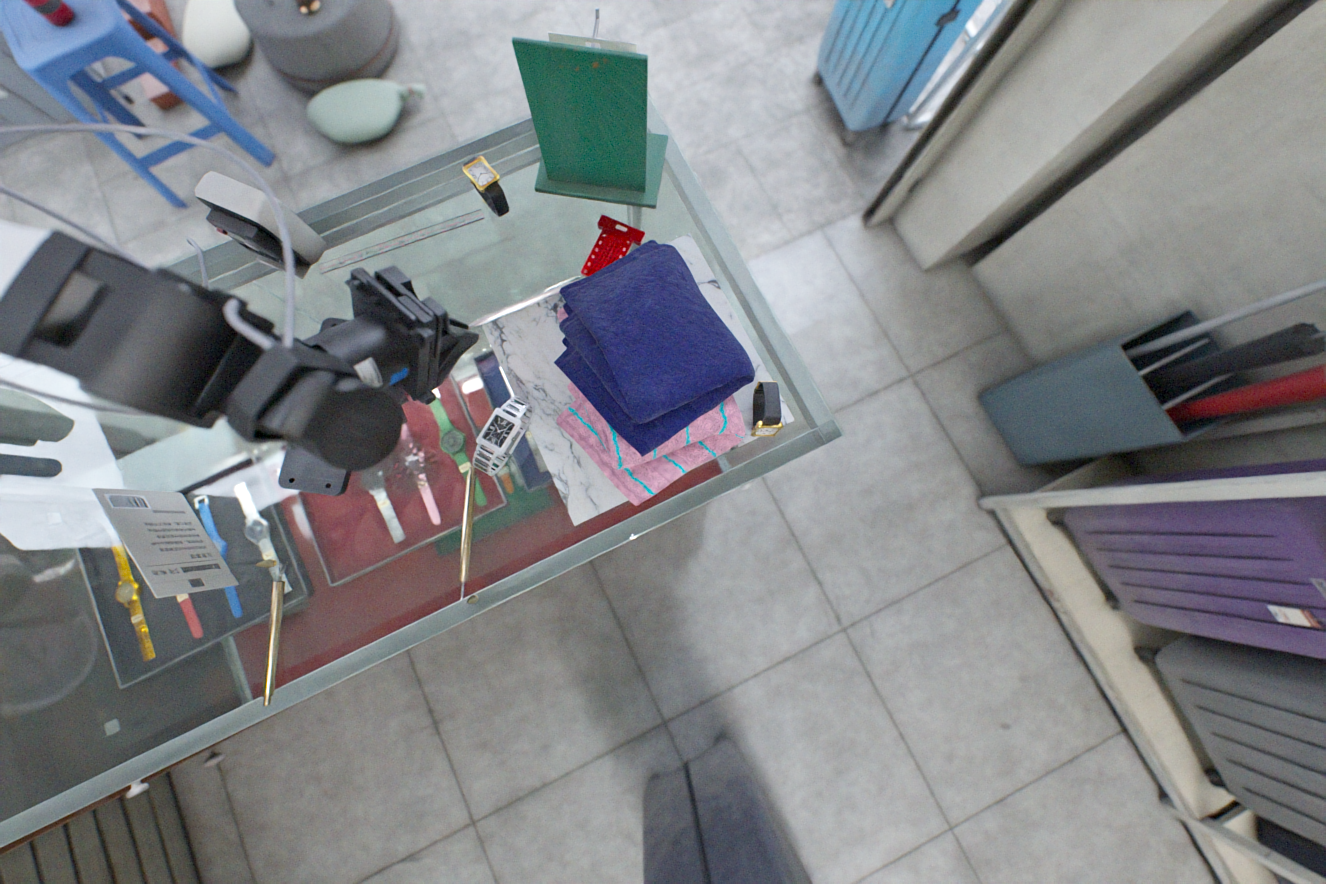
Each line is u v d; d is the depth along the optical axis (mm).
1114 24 908
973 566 1446
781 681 1390
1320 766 977
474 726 1368
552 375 537
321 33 1541
